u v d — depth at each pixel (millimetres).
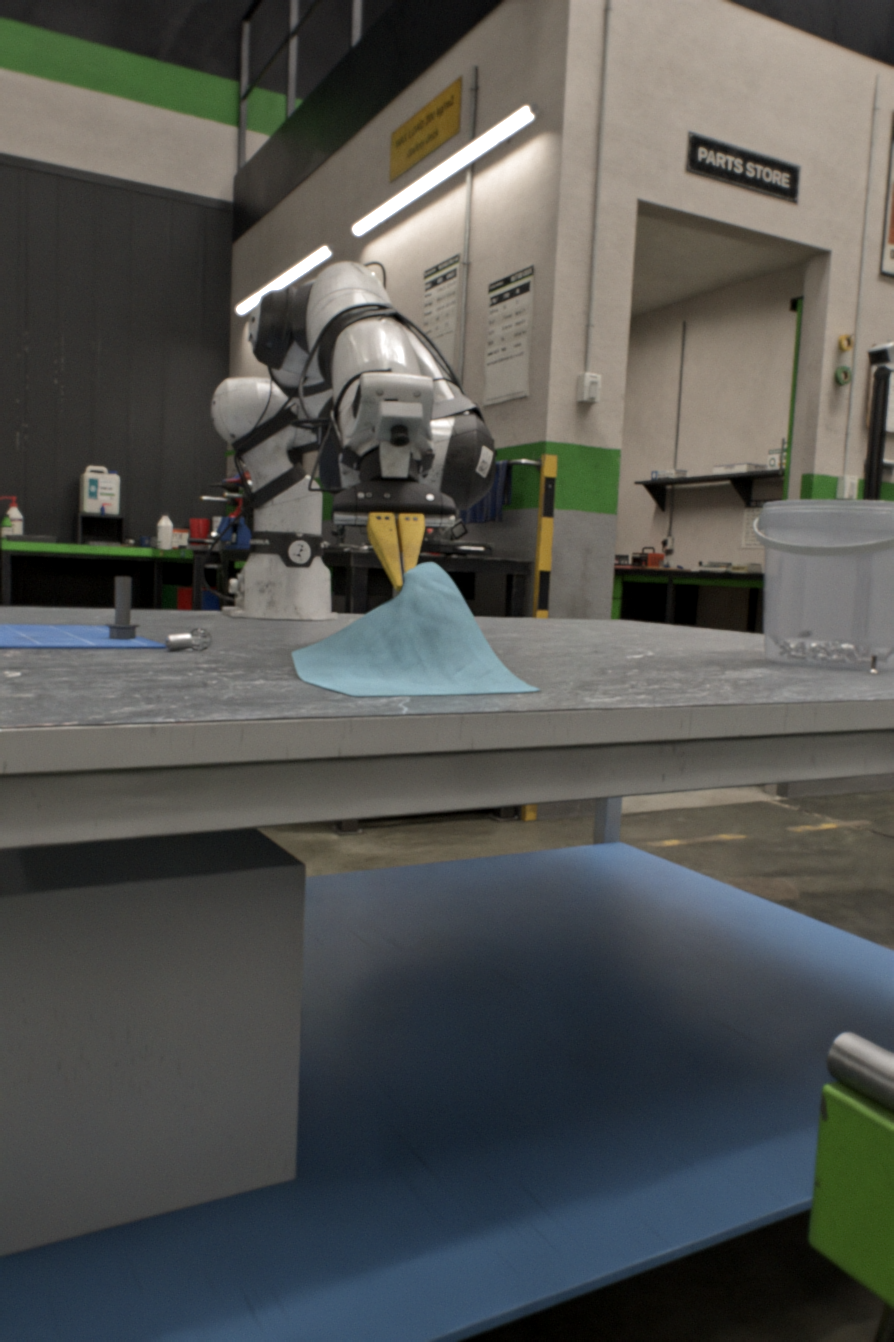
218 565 5009
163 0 5990
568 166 3212
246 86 6206
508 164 3476
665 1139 1076
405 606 843
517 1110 1120
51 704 623
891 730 902
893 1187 408
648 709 750
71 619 1424
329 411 1014
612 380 3378
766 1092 1186
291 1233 897
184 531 6099
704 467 6931
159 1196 911
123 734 567
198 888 897
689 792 3999
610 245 3317
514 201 3444
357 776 652
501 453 3527
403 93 4192
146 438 6214
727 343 6733
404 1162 1012
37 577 6011
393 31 4258
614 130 3277
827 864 3051
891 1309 572
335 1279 841
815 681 1017
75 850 954
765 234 3634
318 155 5022
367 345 974
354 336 989
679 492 7154
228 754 598
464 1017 1347
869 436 1660
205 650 1040
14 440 5874
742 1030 1347
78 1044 861
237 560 4059
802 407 3898
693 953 1618
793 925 1775
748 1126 1109
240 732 600
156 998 890
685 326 7090
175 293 6201
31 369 5875
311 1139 1044
